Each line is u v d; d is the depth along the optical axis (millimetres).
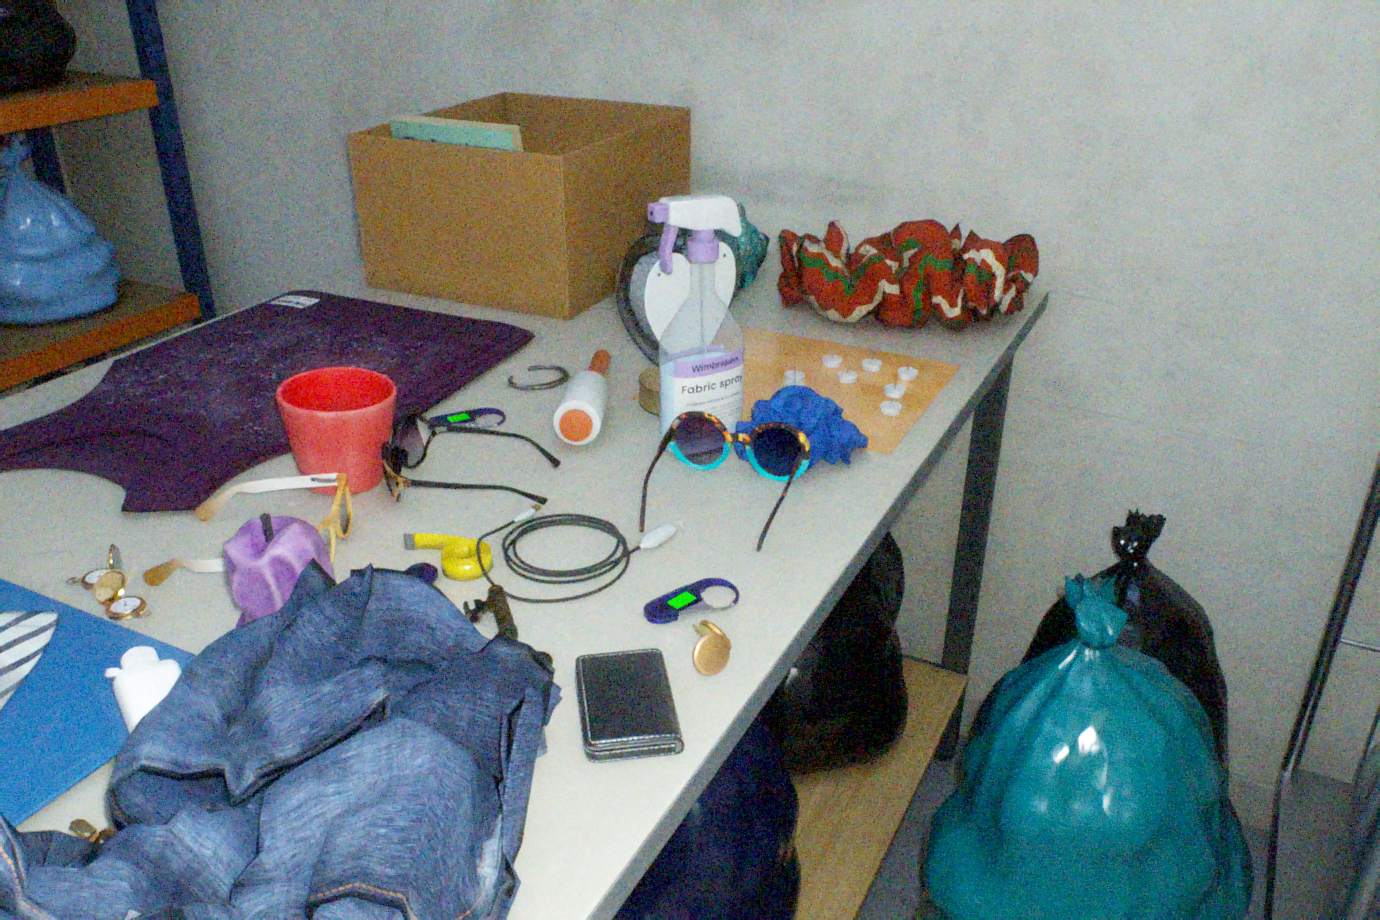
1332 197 1474
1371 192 1452
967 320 1490
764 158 1811
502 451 1185
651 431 1231
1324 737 1775
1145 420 1702
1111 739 1125
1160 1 1473
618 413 1272
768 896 1311
